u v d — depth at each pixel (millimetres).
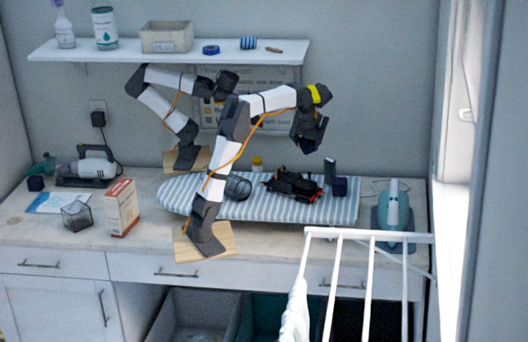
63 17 2578
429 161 2727
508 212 849
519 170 786
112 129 2916
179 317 3221
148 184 2830
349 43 2569
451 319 1452
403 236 1988
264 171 2889
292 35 2591
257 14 2576
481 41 1412
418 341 2470
